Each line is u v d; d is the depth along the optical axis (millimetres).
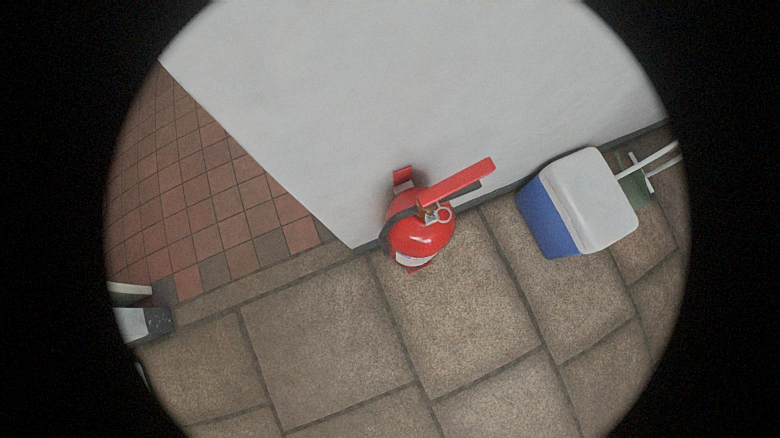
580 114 605
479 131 478
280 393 1024
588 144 981
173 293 1111
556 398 1022
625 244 1184
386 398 1028
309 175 380
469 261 1160
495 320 1102
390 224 427
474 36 251
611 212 863
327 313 1104
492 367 1057
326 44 199
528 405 1017
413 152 457
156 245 1163
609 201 872
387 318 1102
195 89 183
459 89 332
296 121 269
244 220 1196
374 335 1085
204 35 147
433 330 1091
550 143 745
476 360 1063
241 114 229
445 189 375
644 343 1068
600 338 1081
